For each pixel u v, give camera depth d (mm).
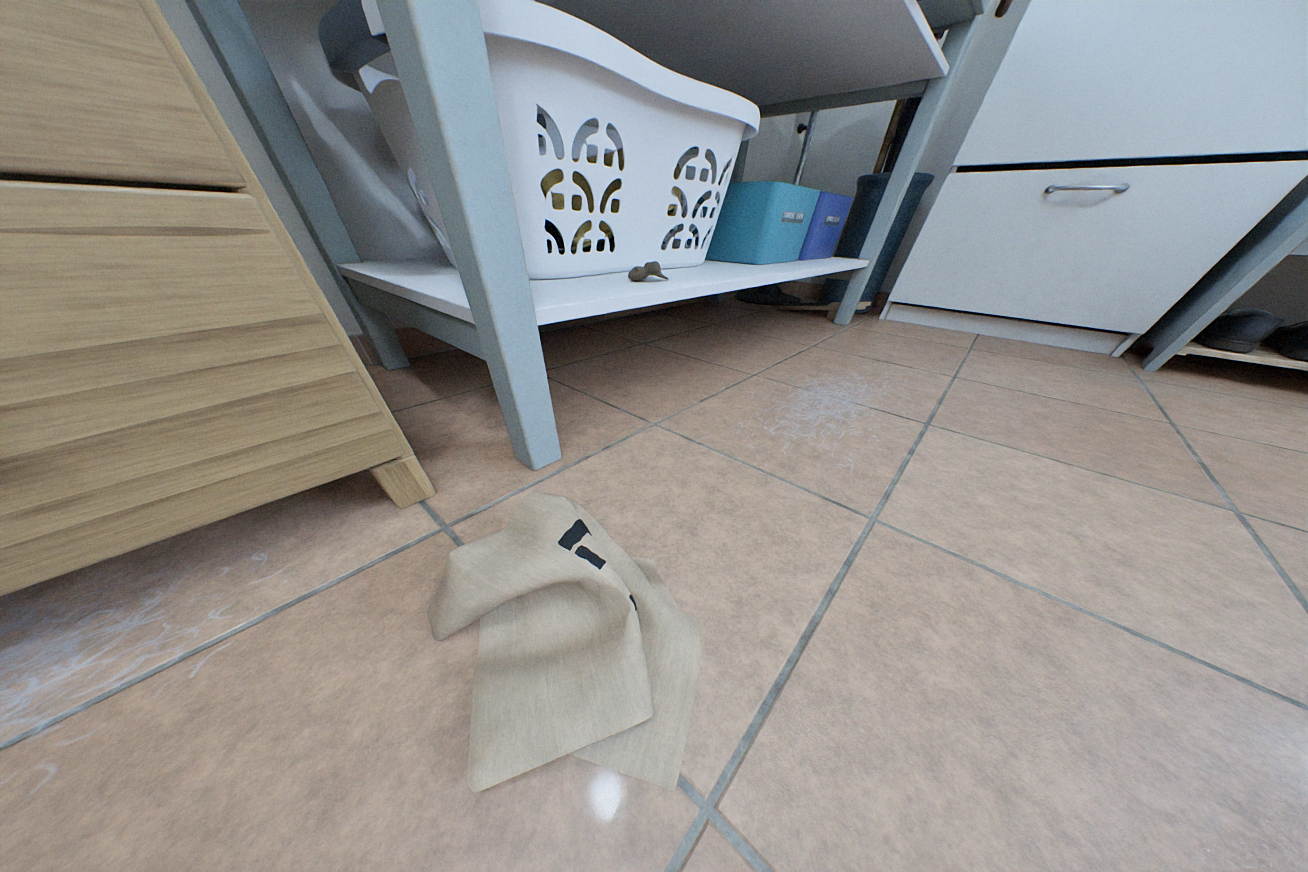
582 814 191
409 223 674
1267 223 778
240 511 268
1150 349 1053
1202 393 759
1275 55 658
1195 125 737
